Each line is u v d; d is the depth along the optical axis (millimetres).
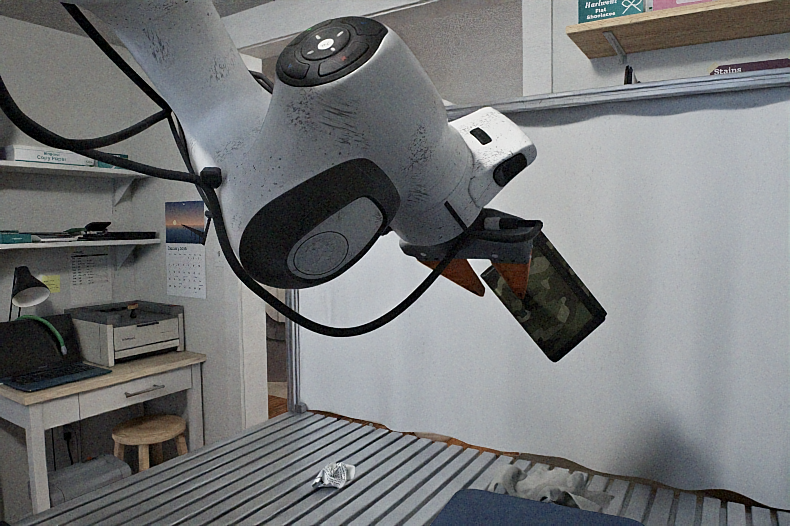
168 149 2483
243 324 2282
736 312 769
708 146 766
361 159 337
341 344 1141
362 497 795
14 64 2179
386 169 354
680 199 792
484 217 474
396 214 405
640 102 811
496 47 2670
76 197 2426
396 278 1045
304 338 1172
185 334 2490
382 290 1074
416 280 1037
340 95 308
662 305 814
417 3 1750
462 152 398
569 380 907
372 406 1114
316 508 763
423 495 800
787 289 715
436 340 1033
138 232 2431
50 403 1865
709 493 897
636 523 506
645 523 731
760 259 742
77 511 741
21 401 1783
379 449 975
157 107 2512
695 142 775
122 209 2619
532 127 904
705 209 773
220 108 392
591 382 870
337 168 332
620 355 841
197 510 753
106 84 2524
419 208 396
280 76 322
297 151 326
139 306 2535
